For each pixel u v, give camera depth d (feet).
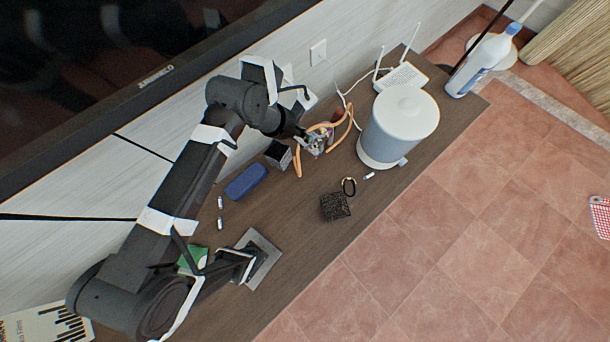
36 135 0.803
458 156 4.189
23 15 0.588
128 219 1.742
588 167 4.051
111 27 0.727
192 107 1.672
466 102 2.518
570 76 4.776
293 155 2.338
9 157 0.797
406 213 3.840
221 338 1.785
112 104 0.905
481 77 2.208
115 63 0.807
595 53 4.217
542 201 3.856
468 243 3.645
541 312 3.285
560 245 3.600
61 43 0.675
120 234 2.212
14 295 1.832
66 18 0.645
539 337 3.179
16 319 1.467
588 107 4.495
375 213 2.105
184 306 0.753
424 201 3.905
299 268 1.953
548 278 3.438
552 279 3.432
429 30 4.113
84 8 0.655
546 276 3.449
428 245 3.649
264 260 1.930
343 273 3.533
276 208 2.145
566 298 3.339
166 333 0.715
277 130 1.330
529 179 3.999
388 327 3.265
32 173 0.886
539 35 4.495
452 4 3.935
